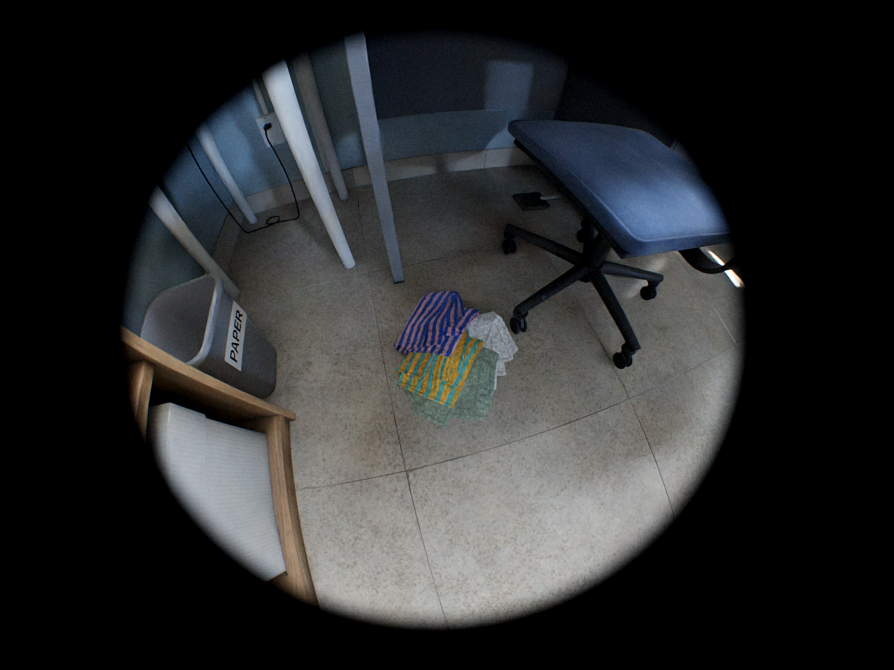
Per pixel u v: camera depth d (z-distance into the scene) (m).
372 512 0.512
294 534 0.426
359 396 0.644
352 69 0.311
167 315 0.484
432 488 0.537
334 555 0.461
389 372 0.675
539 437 0.584
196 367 0.395
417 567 0.452
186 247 0.586
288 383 0.662
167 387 0.317
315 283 0.827
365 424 0.610
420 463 0.565
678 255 0.881
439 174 1.130
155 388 0.309
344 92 0.743
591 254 0.649
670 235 0.312
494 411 0.620
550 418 0.605
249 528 0.349
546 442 0.578
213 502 0.300
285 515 0.440
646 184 0.349
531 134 0.460
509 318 0.746
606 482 0.520
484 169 1.152
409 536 0.486
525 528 0.486
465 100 0.823
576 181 0.374
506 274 0.826
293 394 0.647
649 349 0.684
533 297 0.651
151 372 0.249
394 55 0.636
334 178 0.957
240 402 0.432
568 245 0.892
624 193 0.342
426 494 0.531
